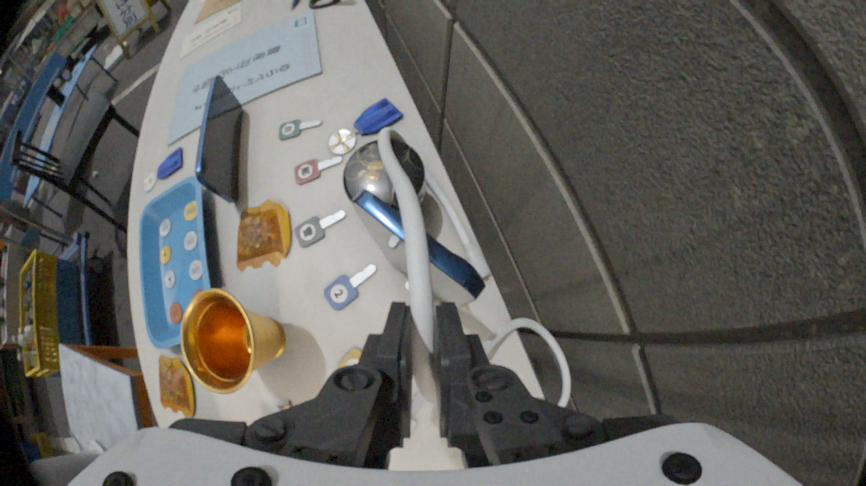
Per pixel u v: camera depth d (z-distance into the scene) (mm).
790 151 57
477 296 118
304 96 307
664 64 104
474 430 55
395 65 330
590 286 246
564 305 308
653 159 137
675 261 143
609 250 206
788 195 64
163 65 323
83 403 159
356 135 295
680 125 111
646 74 117
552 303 338
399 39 565
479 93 320
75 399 153
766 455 67
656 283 164
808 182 52
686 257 133
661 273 157
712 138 95
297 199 269
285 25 346
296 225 261
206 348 162
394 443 57
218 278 236
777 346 76
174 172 264
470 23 265
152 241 225
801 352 59
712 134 95
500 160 340
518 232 367
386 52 337
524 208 326
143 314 208
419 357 92
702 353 130
